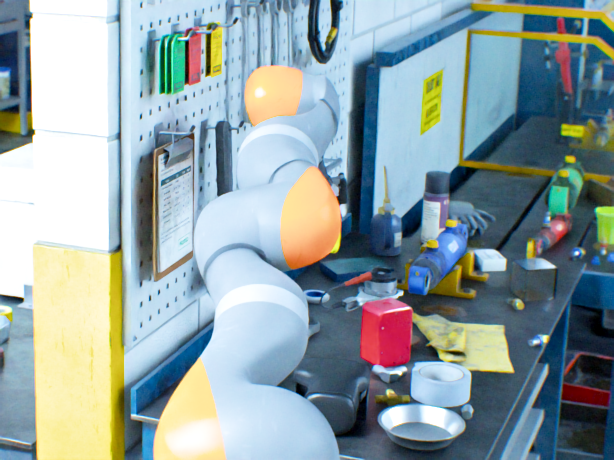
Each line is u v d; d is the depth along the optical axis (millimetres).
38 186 2321
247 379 1786
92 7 2191
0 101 8569
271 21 2838
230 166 2565
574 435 3927
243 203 2016
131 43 2229
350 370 2357
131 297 2355
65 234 2325
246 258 1943
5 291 3267
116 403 2394
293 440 1685
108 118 2235
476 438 2319
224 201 2041
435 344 2705
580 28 5288
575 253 3538
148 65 2301
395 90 3639
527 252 3262
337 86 3334
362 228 3612
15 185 3177
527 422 2726
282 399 1721
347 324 2858
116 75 2242
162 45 2276
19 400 2690
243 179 2175
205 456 1683
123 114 2266
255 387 1745
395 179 3759
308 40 2960
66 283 2346
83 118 2252
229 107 2675
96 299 2330
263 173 2134
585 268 3468
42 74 2261
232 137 2711
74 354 2378
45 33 2238
